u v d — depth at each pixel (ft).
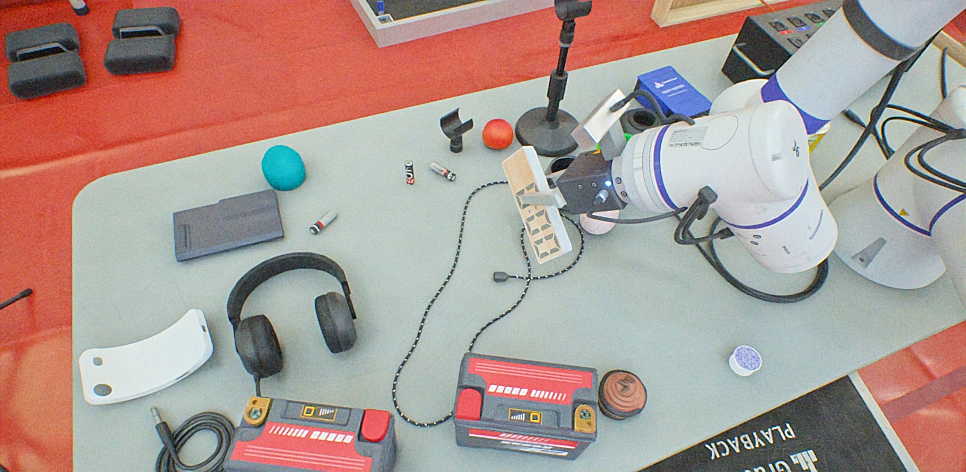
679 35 8.364
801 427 4.728
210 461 2.235
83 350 2.500
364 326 2.653
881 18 1.807
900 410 5.133
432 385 2.506
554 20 8.390
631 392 2.342
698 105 3.485
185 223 2.854
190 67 7.273
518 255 2.944
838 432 4.726
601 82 3.815
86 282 2.697
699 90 3.830
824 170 3.453
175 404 2.388
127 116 6.693
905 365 5.405
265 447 1.901
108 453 2.259
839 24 1.920
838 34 1.921
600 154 2.321
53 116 6.619
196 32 7.700
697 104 3.490
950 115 2.433
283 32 7.818
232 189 3.082
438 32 8.002
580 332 2.704
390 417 2.037
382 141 3.364
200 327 2.441
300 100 7.039
